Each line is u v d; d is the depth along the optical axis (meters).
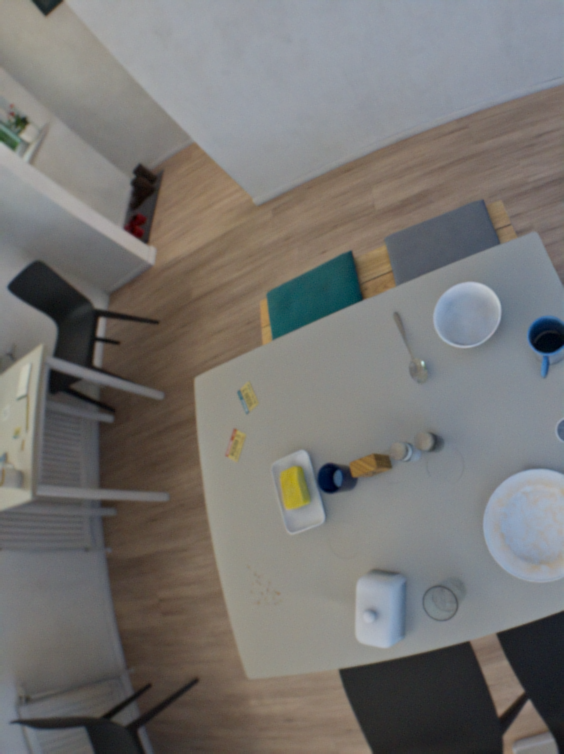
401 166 2.116
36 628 0.836
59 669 0.828
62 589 1.074
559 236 1.838
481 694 0.830
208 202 2.245
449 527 0.743
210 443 0.851
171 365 1.805
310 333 0.937
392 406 0.849
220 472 0.820
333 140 2.018
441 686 0.848
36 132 1.535
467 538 0.732
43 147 1.623
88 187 2.028
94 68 1.677
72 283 1.781
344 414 0.851
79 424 1.525
